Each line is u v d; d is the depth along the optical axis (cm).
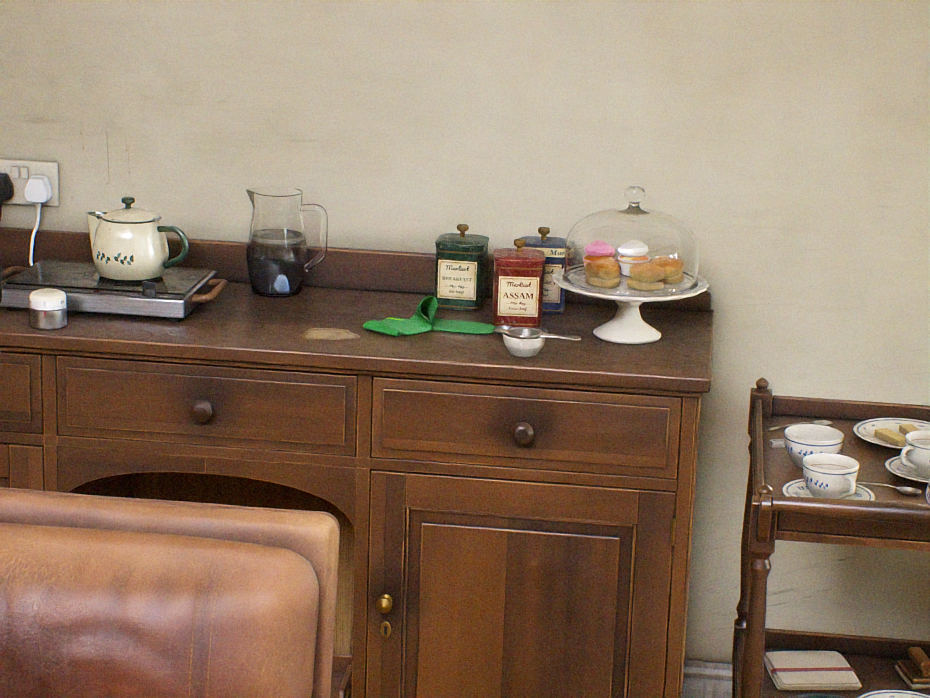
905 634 399.7
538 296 366.8
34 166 397.3
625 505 349.7
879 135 376.2
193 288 370.7
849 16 371.5
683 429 345.1
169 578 213.5
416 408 349.5
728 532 399.0
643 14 376.1
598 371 342.4
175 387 354.1
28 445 361.4
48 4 389.8
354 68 385.4
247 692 210.9
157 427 356.4
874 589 398.2
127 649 210.2
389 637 361.4
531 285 366.0
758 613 327.4
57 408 359.1
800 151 378.7
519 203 387.9
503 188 387.6
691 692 406.3
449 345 354.8
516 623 358.0
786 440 353.4
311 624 215.5
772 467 354.0
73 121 395.0
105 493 391.5
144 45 389.4
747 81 376.7
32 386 357.9
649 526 350.1
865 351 386.6
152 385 354.6
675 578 351.9
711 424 394.0
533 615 357.2
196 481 407.1
